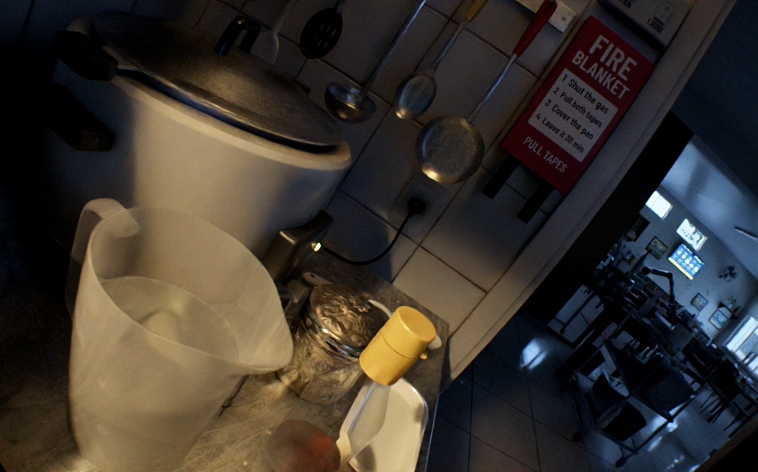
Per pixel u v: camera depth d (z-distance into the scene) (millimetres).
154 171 338
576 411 2957
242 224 407
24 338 289
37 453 224
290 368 455
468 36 740
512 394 2661
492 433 2148
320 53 762
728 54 2251
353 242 876
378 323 474
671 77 662
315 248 553
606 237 3787
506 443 2128
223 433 358
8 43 415
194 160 344
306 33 753
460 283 850
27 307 315
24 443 222
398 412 531
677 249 8692
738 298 8657
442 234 835
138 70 326
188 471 300
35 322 310
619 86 661
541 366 3350
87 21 381
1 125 458
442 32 748
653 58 674
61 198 347
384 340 283
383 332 286
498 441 2108
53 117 282
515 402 2587
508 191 791
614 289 3665
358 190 849
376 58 783
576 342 4245
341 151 530
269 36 765
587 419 2935
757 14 1682
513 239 809
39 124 367
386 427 493
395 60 777
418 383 620
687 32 634
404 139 808
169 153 334
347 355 434
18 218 387
